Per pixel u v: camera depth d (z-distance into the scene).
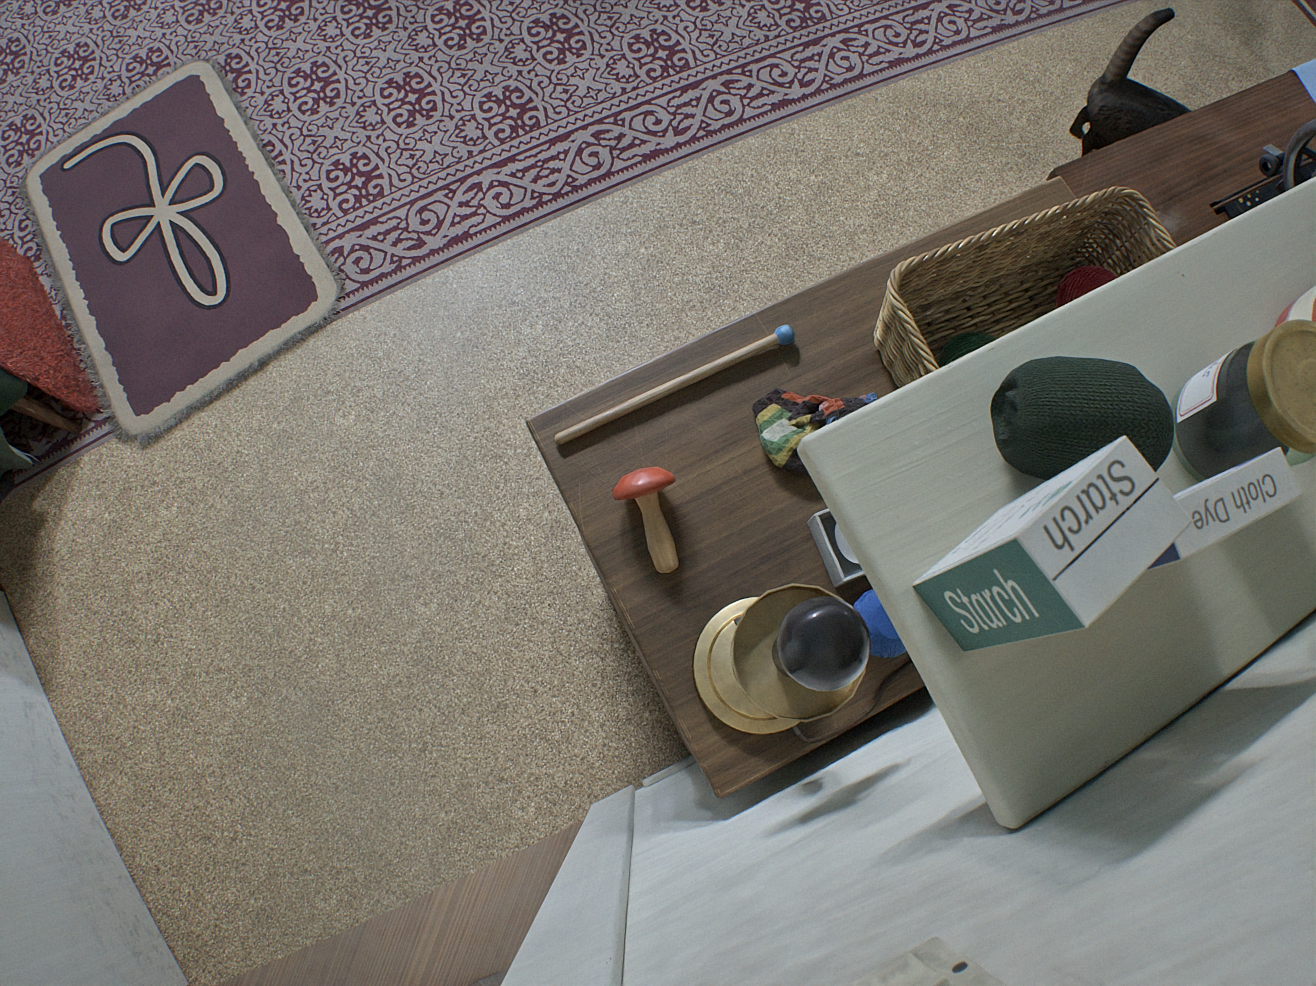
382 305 1.782
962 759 0.564
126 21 1.981
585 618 1.632
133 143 1.874
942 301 0.900
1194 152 1.026
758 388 0.898
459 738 1.573
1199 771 0.314
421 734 1.574
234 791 1.536
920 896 0.363
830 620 0.516
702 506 0.867
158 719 1.565
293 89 1.916
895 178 1.877
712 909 0.519
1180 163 1.021
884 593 0.400
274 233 1.810
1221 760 0.310
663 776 1.521
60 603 1.615
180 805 1.526
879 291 0.928
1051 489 0.318
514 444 1.712
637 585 0.847
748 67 1.939
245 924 1.474
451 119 1.892
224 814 1.525
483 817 1.539
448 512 1.677
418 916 1.486
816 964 0.347
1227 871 0.230
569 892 0.742
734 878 0.571
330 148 1.872
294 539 1.659
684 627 0.838
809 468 0.422
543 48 1.945
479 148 1.873
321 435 1.711
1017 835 0.370
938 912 0.334
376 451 1.705
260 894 1.490
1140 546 0.281
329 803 1.537
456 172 1.856
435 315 1.777
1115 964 0.220
